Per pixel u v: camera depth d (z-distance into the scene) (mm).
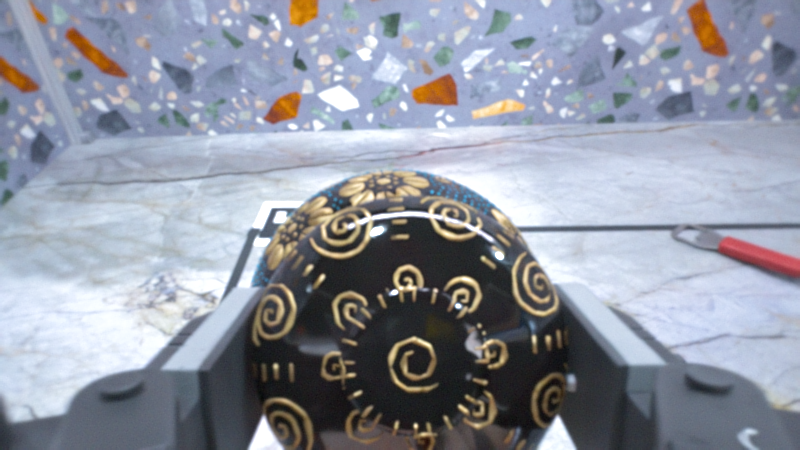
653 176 727
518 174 749
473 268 82
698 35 774
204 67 835
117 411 58
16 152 780
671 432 52
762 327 496
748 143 791
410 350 78
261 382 84
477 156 797
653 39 781
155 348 515
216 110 880
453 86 839
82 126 907
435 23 781
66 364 503
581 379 82
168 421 56
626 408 69
